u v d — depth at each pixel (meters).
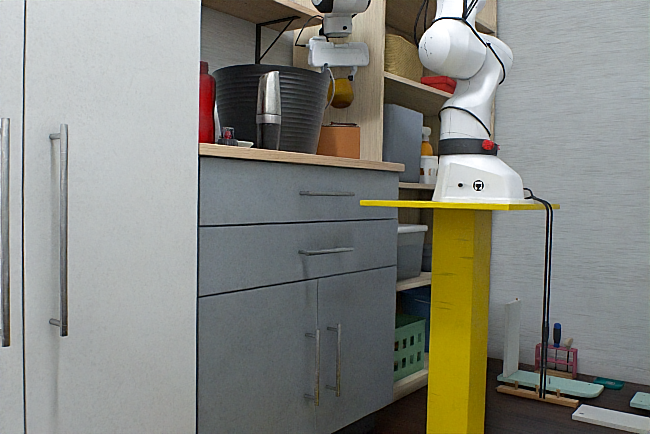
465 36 1.283
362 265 1.750
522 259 2.773
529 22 2.729
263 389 1.429
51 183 0.969
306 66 2.165
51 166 0.968
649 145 2.443
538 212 2.724
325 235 1.601
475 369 1.349
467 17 1.288
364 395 1.788
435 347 1.371
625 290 2.509
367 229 1.764
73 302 1.008
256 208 1.386
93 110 1.024
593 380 2.515
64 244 0.945
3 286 0.872
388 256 1.866
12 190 0.918
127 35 1.070
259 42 2.076
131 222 1.095
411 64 2.273
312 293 1.566
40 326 0.963
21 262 0.934
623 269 2.513
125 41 1.068
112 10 1.044
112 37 1.046
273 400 1.460
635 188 2.479
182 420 1.208
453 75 1.330
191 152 1.200
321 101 1.648
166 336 1.168
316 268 1.576
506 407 2.179
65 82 0.980
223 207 1.303
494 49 1.338
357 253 1.727
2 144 0.864
